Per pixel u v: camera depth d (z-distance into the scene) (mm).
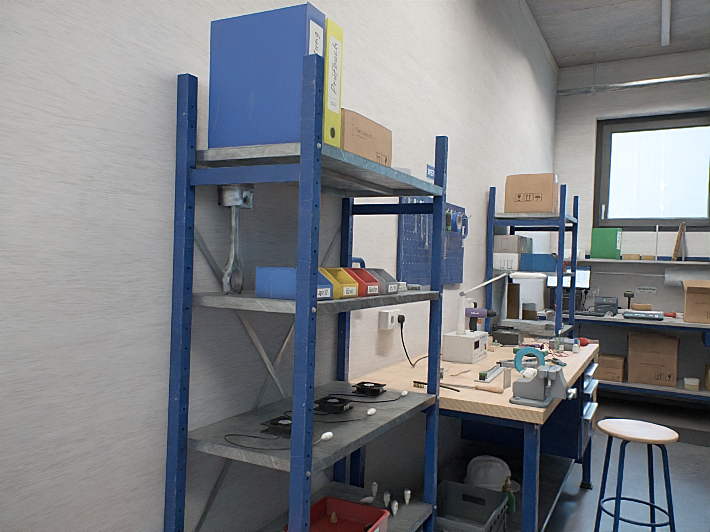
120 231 1328
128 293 1353
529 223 3969
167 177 1447
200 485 1593
